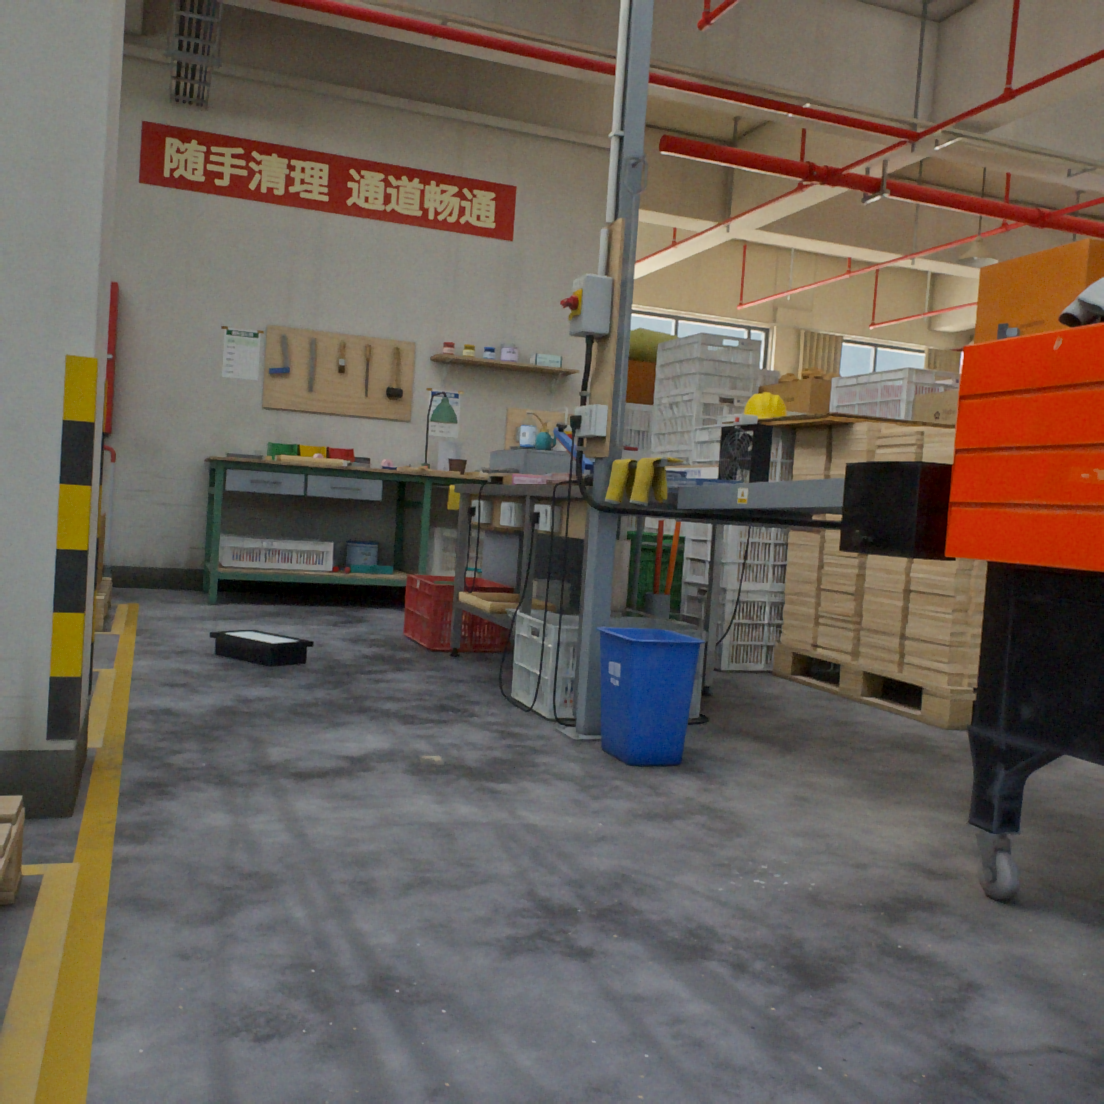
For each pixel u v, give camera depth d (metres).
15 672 2.028
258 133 6.579
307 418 6.782
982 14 6.570
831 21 6.676
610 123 7.345
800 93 6.399
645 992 1.487
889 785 2.794
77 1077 1.180
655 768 2.804
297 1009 1.370
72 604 2.051
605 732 2.951
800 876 2.023
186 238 6.476
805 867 2.078
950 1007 1.506
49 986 1.384
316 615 5.729
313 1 5.366
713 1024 1.407
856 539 2.154
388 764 2.653
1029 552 1.784
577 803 2.419
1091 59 5.393
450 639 4.590
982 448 1.900
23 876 1.756
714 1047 1.346
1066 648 1.816
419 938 1.617
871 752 3.192
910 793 2.724
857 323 13.376
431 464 7.069
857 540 2.150
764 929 1.747
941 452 3.777
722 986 1.523
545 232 7.236
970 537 1.915
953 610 3.683
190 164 6.456
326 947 1.563
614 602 4.568
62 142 2.000
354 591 6.948
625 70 3.069
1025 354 1.816
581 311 3.027
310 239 6.721
